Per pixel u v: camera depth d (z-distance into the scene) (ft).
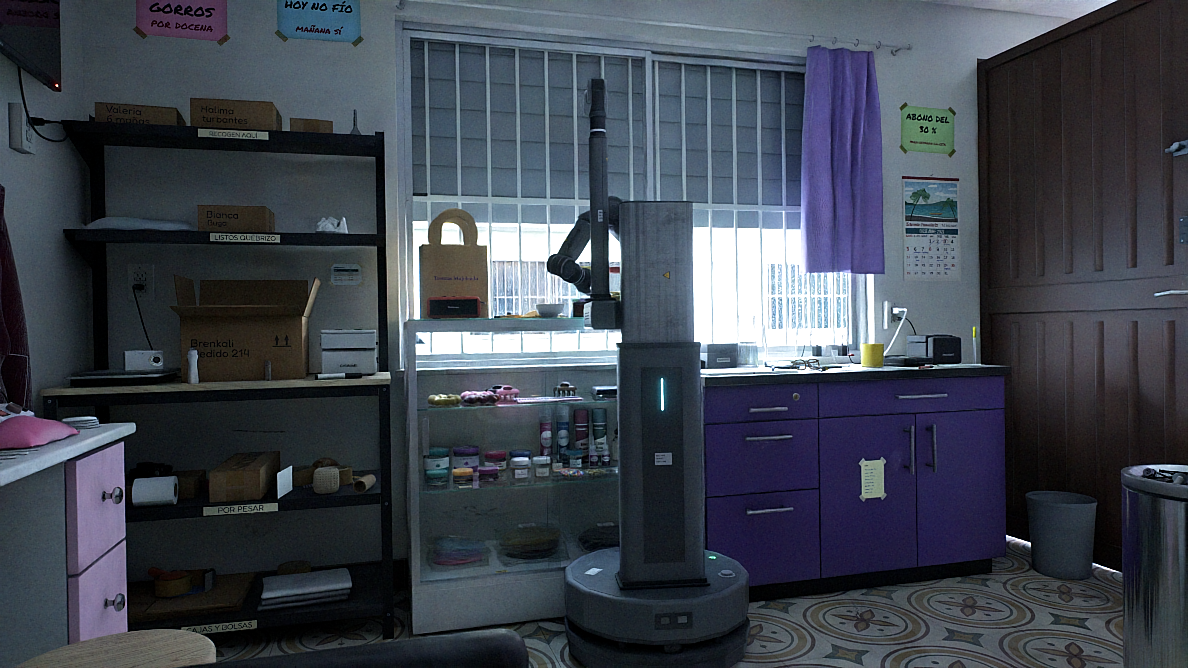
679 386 6.694
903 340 10.959
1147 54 8.808
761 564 8.328
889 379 8.765
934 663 6.891
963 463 9.034
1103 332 9.400
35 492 4.345
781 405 8.390
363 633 7.786
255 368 7.583
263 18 8.675
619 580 6.817
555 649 7.322
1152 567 5.188
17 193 6.664
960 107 11.215
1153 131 8.755
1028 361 10.503
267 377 7.458
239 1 8.607
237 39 8.603
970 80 11.261
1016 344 10.674
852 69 10.583
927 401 8.898
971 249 11.271
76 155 7.981
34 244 6.975
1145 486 5.227
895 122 10.917
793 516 8.432
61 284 7.549
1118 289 9.154
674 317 6.742
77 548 4.407
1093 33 9.466
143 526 8.358
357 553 8.958
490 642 2.762
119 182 8.290
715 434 8.180
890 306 10.774
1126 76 9.028
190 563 8.483
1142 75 8.869
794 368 9.237
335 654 2.655
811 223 10.392
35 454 3.882
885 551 8.749
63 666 3.743
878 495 8.716
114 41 8.275
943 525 8.960
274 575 8.562
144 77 8.353
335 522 8.892
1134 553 5.339
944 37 11.138
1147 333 8.864
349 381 7.504
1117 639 7.345
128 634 4.112
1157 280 8.693
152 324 8.378
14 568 4.318
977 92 11.253
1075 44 9.713
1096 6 11.315
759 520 8.321
